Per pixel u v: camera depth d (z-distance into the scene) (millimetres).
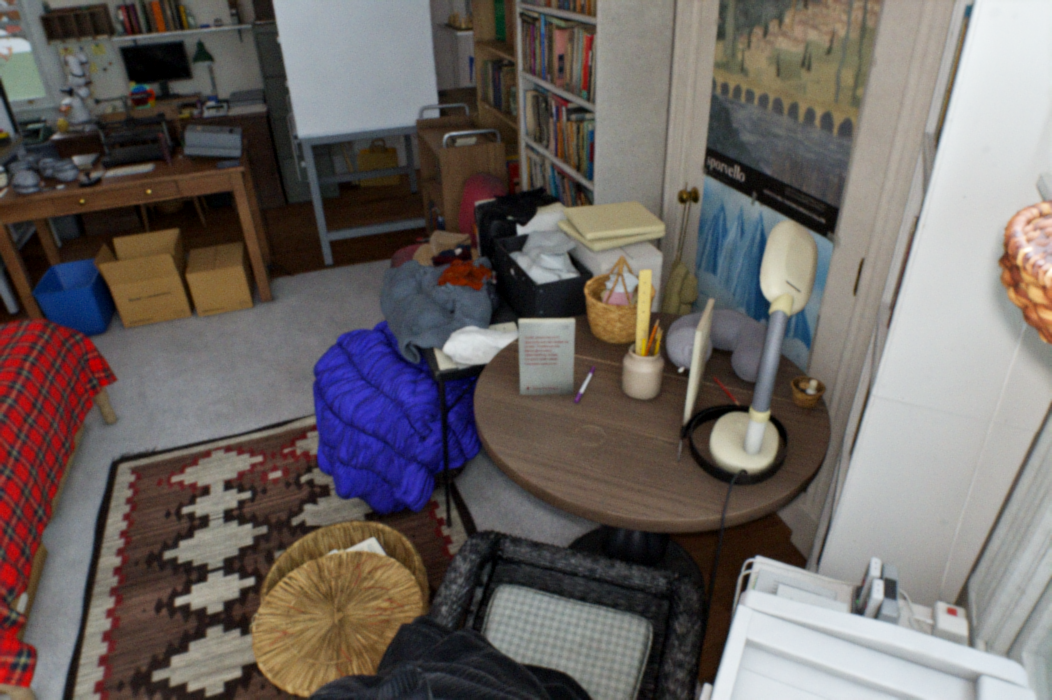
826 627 910
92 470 2642
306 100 3719
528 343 1646
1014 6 807
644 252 2104
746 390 1729
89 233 4900
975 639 1121
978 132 893
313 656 1598
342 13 3558
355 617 1689
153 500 2484
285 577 1801
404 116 3930
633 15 2260
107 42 4922
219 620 2028
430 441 2134
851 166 1718
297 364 3279
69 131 4646
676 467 1481
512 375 1803
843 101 1676
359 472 2278
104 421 2921
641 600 1665
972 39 845
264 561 2226
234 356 3360
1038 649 1018
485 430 1603
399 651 1359
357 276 4115
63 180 3343
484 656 1345
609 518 1375
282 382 3148
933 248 991
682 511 1366
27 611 2040
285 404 2997
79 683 1845
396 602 1728
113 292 3539
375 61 3731
